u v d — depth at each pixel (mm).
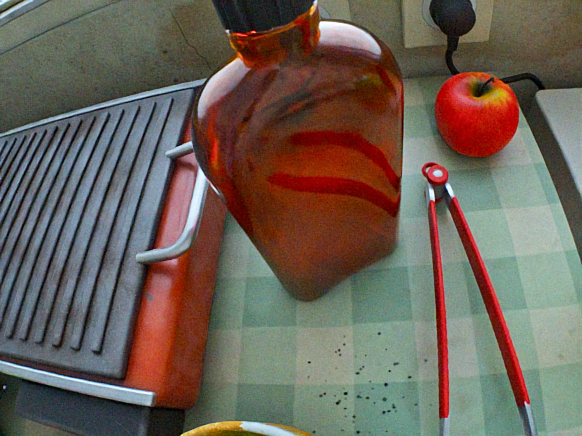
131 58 352
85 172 273
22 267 240
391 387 219
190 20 316
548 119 295
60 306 213
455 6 254
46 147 306
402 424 205
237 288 282
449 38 287
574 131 281
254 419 229
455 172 284
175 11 307
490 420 192
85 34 324
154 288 212
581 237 261
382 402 216
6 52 341
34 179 290
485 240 250
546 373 195
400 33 318
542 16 278
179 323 208
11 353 205
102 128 294
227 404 238
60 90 386
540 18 280
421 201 279
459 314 230
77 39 328
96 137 288
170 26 321
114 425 179
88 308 205
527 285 226
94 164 269
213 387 247
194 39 334
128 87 387
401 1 285
